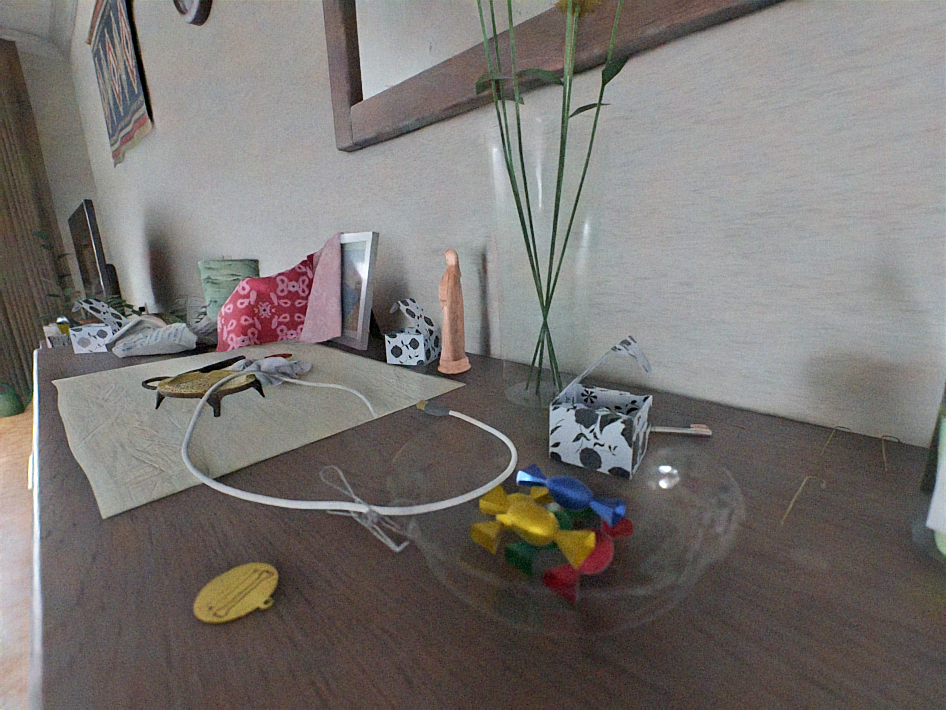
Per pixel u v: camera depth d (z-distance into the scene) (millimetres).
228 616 166
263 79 947
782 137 335
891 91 290
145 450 308
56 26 2714
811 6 310
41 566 199
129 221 2497
